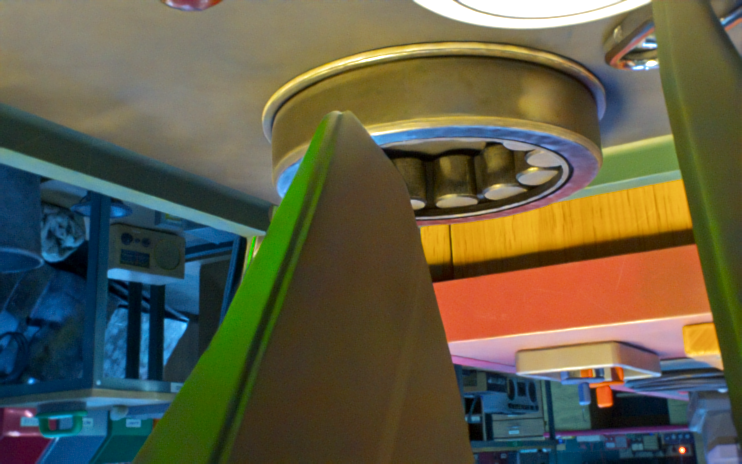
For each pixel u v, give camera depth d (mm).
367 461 74
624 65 273
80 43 256
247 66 275
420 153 361
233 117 315
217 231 2696
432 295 91
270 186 396
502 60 269
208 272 3151
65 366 3455
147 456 66
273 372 67
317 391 71
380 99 266
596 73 291
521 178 329
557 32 261
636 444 7383
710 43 61
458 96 262
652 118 333
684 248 400
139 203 363
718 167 53
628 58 273
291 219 77
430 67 265
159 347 3088
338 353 75
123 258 2712
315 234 76
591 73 289
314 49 266
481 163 349
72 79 279
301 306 72
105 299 2138
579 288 421
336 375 74
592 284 418
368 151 88
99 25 246
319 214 77
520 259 451
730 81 57
